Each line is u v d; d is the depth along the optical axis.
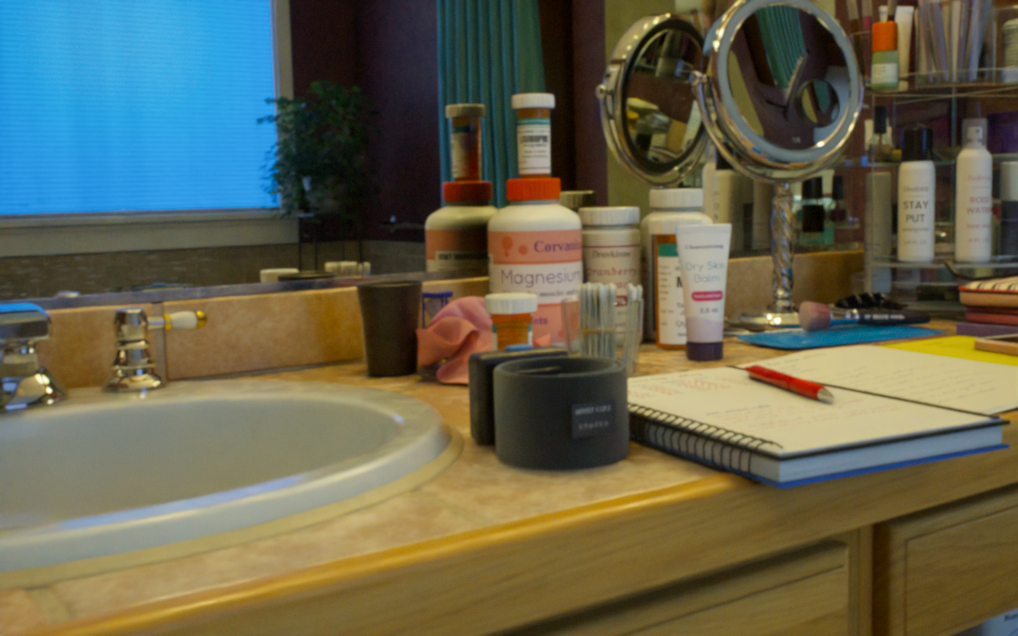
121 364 0.892
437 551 0.522
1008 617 1.240
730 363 1.069
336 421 0.839
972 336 1.180
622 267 1.189
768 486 0.641
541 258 1.130
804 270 1.502
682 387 0.830
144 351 0.902
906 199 1.368
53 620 0.455
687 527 0.607
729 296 1.427
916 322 1.223
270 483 0.593
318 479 0.596
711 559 0.619
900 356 1.024
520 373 0.729
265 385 0.905
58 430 0.824
